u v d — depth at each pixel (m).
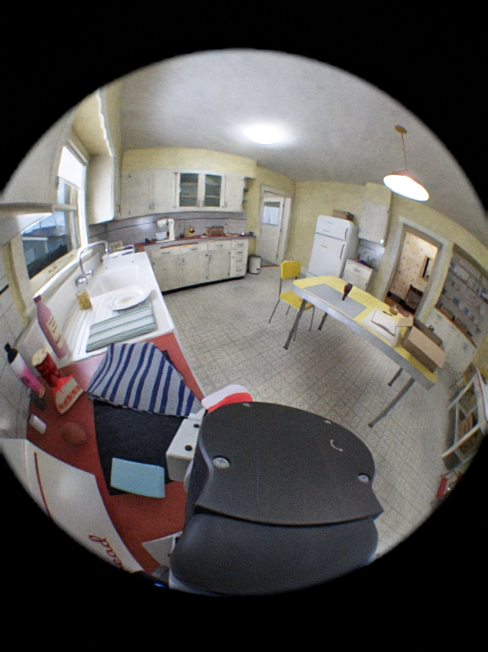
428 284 1.811
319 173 2.275
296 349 1.840
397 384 1.343
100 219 1.079
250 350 1.789
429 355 0.528
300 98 0.368
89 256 1.113
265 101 0.513
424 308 1.746
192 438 0.116
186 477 0.074
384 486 0.485
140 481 0.161
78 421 0.226
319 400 1.295
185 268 2.615
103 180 0.846
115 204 1.244
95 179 0.778
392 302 3.622
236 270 3.197
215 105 0.599
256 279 3.556
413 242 2.618
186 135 1.194
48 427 0.162
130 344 0.421
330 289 1.425
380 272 2.464
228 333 1.999
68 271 0.650
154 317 0.617
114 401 0.295
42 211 0.123
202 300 2.623
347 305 1.178
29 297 0.269
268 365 1.628
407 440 0.746
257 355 1.734
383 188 1.511
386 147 0.506
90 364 0.375
